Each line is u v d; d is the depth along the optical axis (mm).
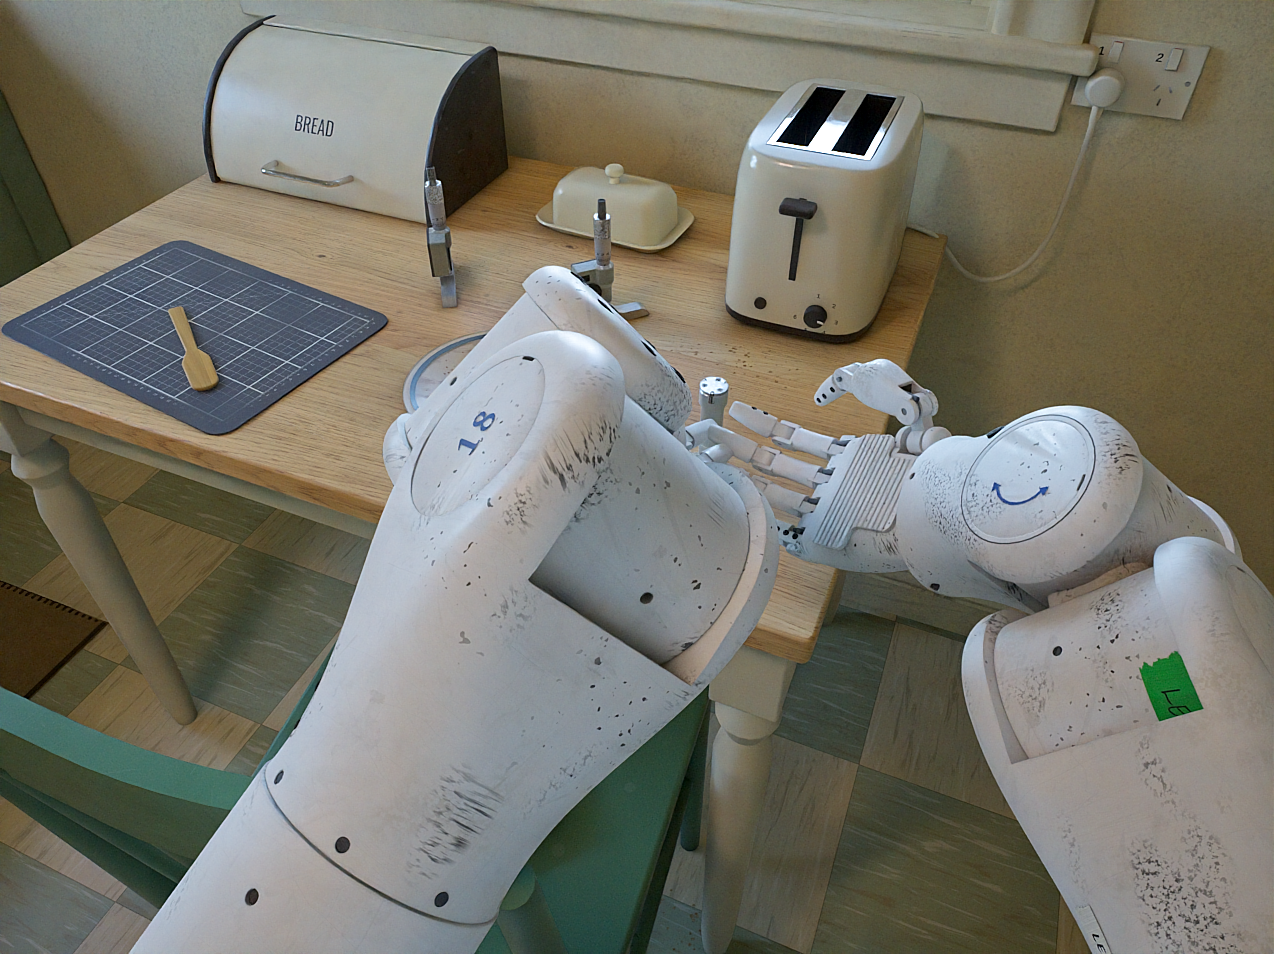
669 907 1258
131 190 1761
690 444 560
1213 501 1278
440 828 235
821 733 1460
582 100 1276
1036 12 991
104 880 1285
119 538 1779
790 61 1121
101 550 1202
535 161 1329
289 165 1210
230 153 1238
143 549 1757
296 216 1200
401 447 318
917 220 1196
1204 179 1037
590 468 232
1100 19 982
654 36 1167
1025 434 378
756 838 1331
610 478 244
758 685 774
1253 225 1046
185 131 1609
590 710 250
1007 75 1037
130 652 1333
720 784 909
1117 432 348
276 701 1504
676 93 1217
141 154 1689
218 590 1681
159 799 454
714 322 1012
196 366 935
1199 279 1105
